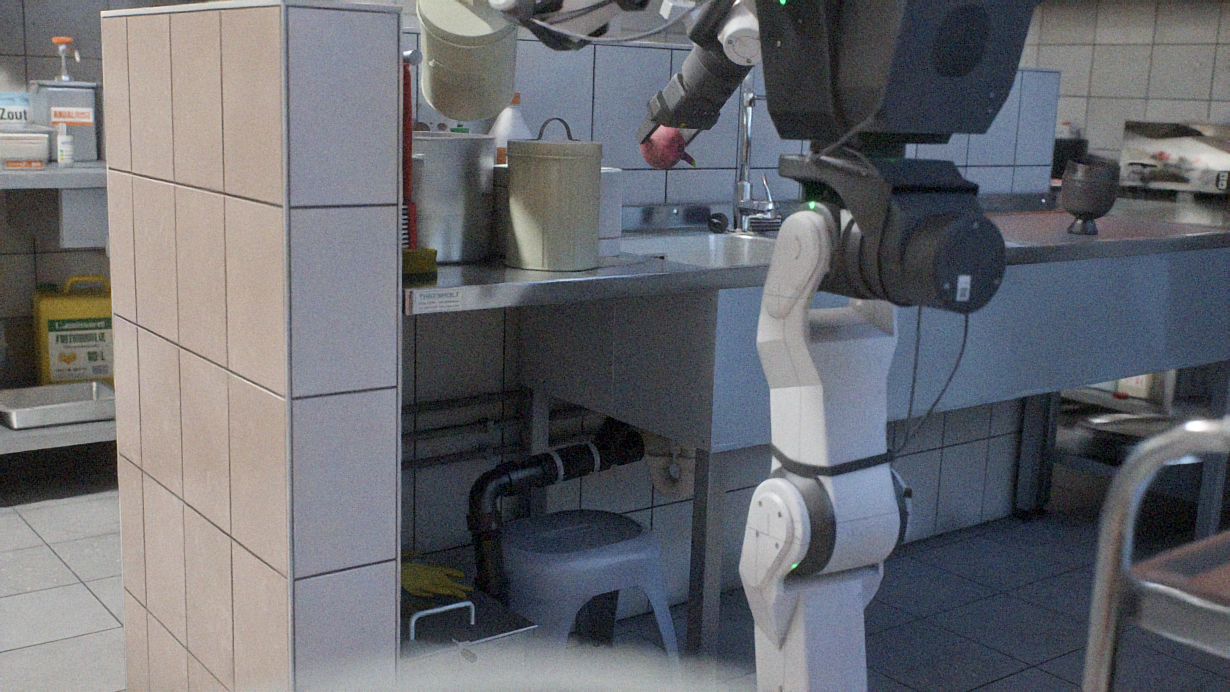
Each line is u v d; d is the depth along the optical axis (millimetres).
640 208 2761
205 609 2046
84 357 3982
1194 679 2751
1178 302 3020
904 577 3279
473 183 2125
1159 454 976
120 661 2655
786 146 3007
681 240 2661
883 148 1571
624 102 2709
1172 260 2974
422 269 1957
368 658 1867
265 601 1845
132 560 2330
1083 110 5218
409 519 2569
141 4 4163
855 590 1740
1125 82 5065
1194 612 993
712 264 2718
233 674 1974
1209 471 3299
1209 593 1001
